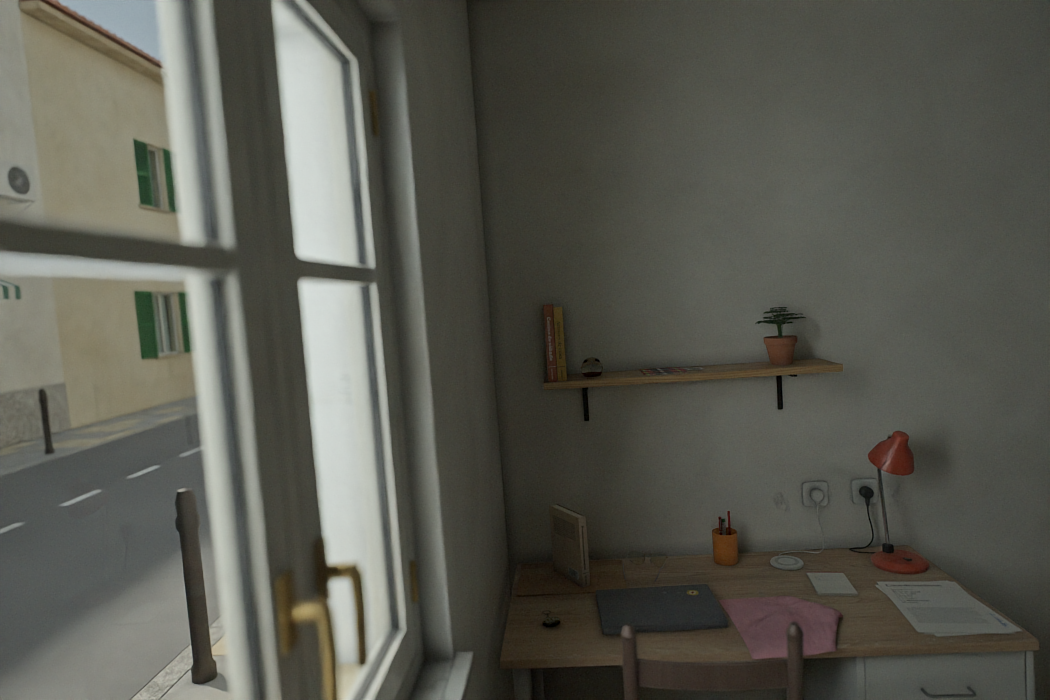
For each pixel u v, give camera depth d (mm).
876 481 2217
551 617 1869
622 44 2174
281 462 715
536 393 2275
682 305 2224
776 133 2165
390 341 1183
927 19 2112
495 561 1969
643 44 2170
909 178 2151
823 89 2146
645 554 2293
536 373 2270
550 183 2220
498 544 2067
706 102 2171
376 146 1167
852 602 1857
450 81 1717
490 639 1762
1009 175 2132
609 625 1776
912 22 2115
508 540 2319
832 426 2223
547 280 2245
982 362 2179
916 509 2227
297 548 737
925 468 2215
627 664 1389
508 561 2314
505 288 2255
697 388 2241
